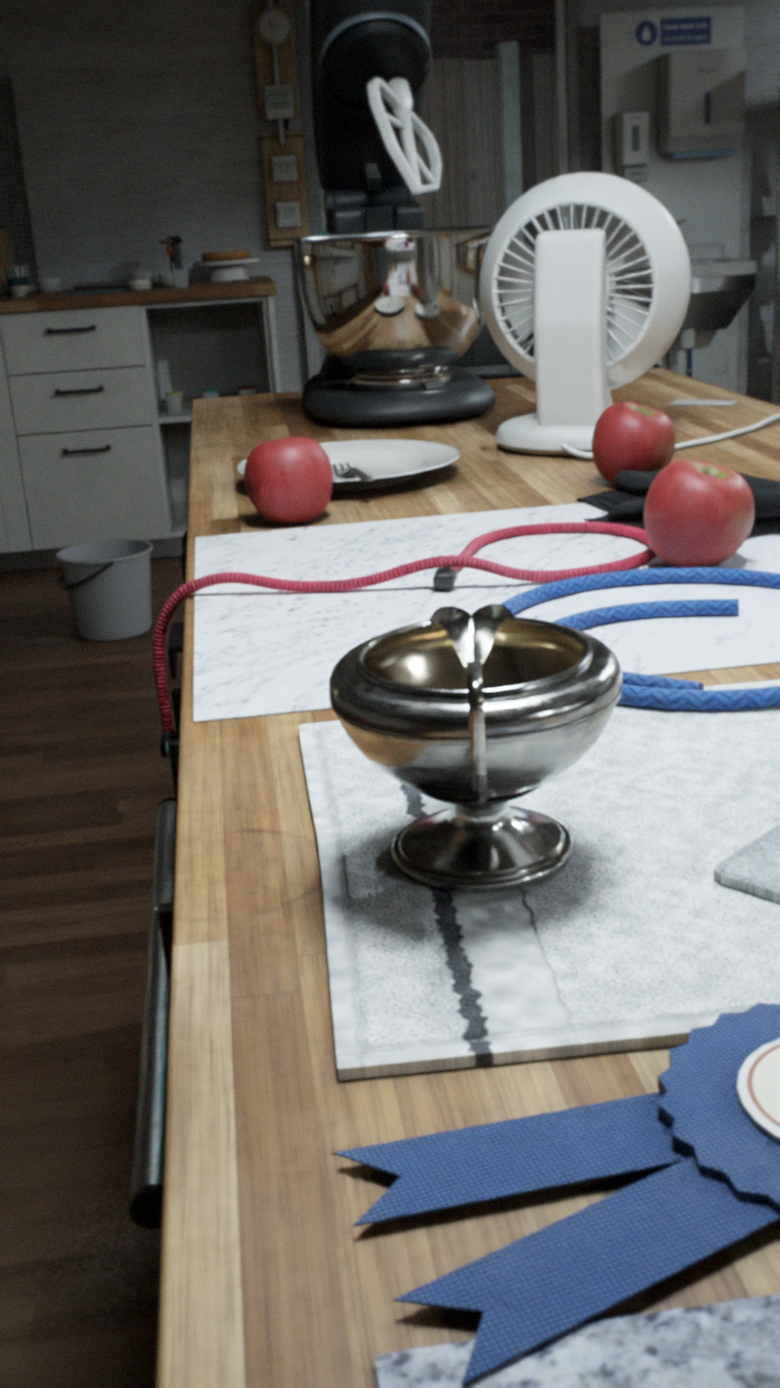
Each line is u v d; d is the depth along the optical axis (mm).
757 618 794
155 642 929
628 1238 327
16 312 4642
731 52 5091
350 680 486
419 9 1525
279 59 5062
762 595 837
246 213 5279
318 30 1546
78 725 3422
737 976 433
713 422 1452
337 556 995
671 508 875
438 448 1303
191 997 449
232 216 5276
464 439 1446
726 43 5203
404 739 462
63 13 4990
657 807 554
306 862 536
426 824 531
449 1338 308
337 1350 307
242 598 903
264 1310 320
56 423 4785
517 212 1313
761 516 968
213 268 5049
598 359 1288
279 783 612
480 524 1063
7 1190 1790
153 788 3016
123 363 4752
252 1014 437
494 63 8171
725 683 698
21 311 4643
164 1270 334
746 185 5495
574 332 1284
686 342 5325
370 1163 360
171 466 5454
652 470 1151
